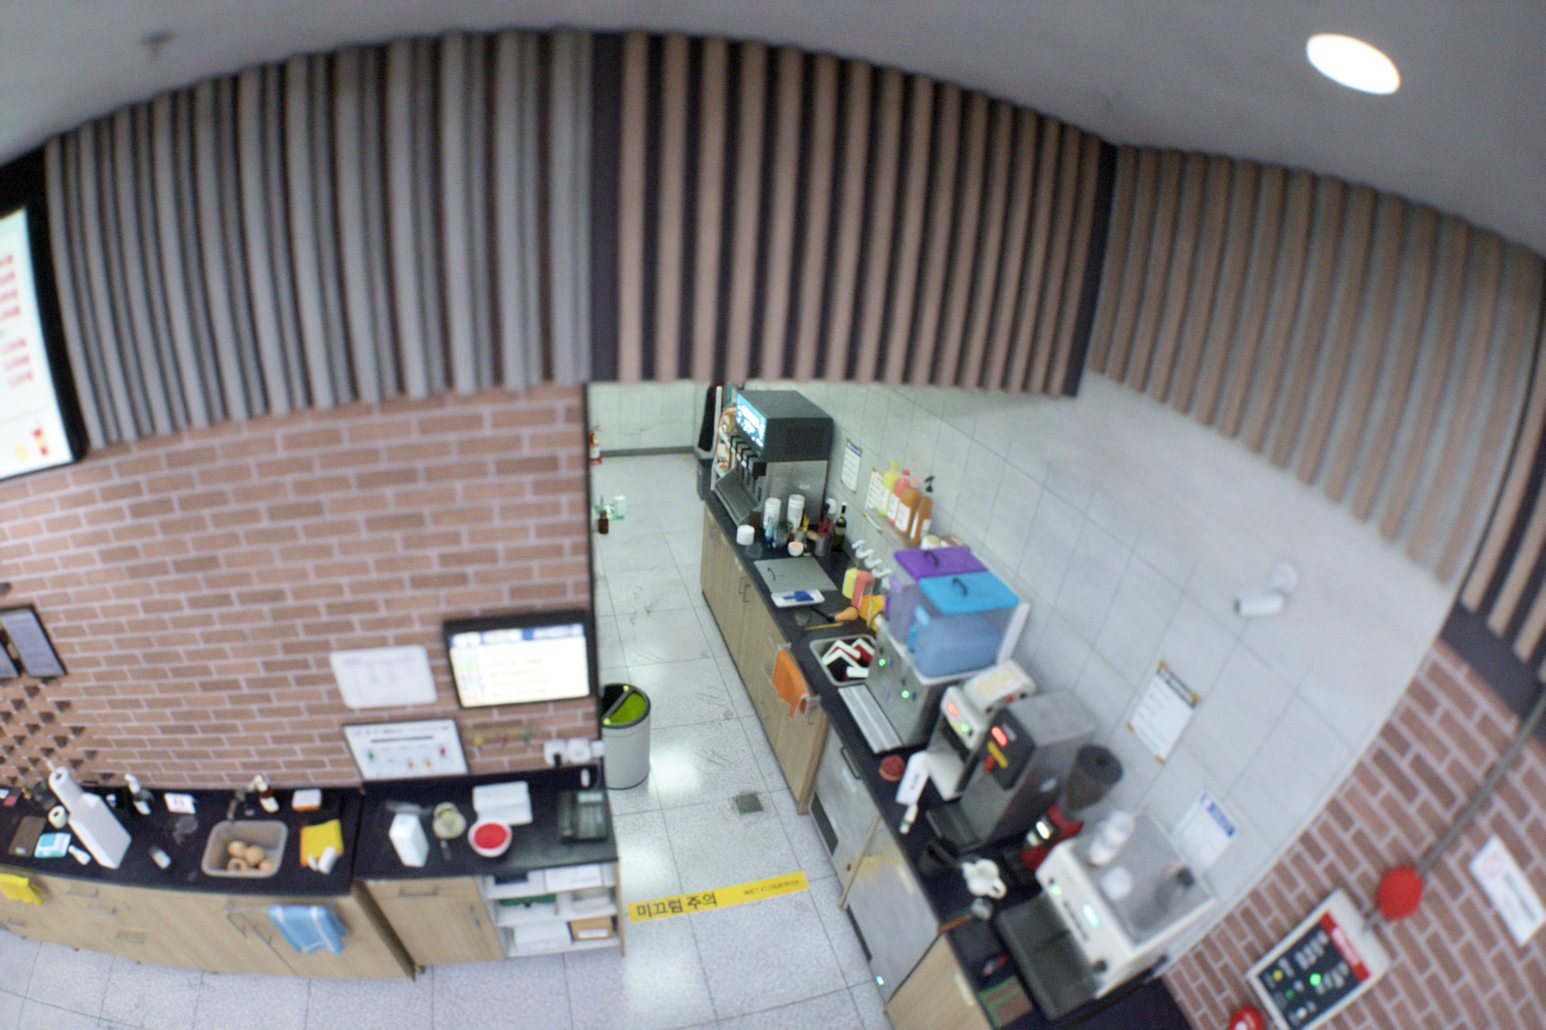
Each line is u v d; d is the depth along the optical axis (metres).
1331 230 0.817
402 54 1.043
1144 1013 1.406
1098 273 1.700
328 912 1.851
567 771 2.345
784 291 1.550
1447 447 0.640
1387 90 0.294
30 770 1.901
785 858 3.062
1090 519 1.960
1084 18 0.640
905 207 1.486
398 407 1.543
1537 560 0.417
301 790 2.154
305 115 1.060
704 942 2.654
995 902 1.878
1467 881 0.507
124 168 0.967
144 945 1.946
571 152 1.262
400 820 1.919
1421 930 0.605
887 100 1.302
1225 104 0.726
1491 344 0.466
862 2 0.845
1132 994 1.477
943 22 0.862
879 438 3.409
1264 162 0.941
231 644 1.788
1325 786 1.026
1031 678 2.335
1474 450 0.576
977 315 1.678
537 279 1.462
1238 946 1.218
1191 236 1.272
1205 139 1.005
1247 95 0.628
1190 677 1.547
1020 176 1.456
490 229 1.370
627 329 1.529
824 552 3.866
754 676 3.849
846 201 1.442
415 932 2.192
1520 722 0.445
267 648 1.823
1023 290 1.681
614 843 2.130
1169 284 1.436
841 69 1.275
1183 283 1.352
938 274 1.591
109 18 0.451
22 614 1.493
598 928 2.476
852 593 3.419
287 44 0.888
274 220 1.195
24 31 0.334
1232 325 1.228
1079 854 1.483
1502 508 0.502
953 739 2.284
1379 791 0.848
